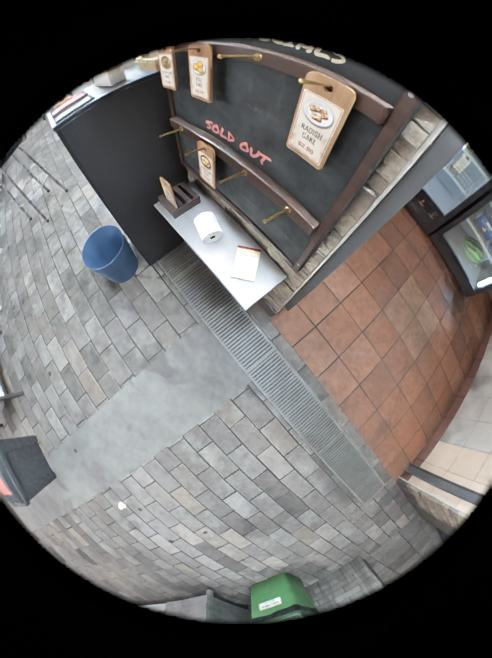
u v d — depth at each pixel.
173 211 0.707
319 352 1.219
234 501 1.090
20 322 1.144
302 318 1.237
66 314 1.174
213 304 1.234
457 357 1.269
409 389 1.218
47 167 1.332
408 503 1.107
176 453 1.115
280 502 1.099
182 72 0.263
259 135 0.334
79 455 1.066
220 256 0.734
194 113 0.391
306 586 0.972
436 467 0.915
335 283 1.274
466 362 1.271
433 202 1.089
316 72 0.124
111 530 0.996
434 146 0.165
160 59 0.203
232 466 1.122
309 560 1.028
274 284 0.731
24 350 1.123
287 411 1.172
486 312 1.355
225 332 1.217
